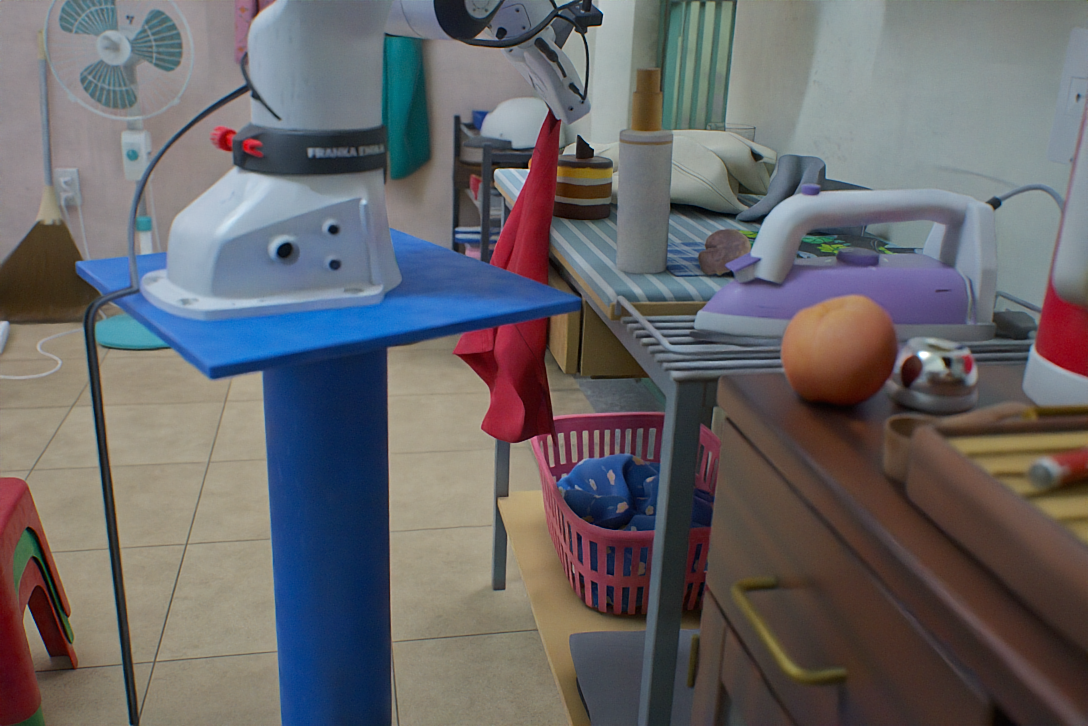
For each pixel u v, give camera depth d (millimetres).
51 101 3368
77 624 1794
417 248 1047
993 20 1096
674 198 1352
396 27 1054
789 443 656
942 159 1196
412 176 3696
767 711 709
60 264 3359
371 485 946
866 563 575
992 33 1099
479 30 1038
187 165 3523
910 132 1261
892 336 687
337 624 971
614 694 1257
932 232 980
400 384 2994
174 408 2745
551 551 1709
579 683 1279
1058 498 498
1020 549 481
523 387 1275
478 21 1021
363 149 839
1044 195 1024
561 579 1626
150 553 2031
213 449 2509
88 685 1638
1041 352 740
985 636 458
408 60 3372
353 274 856
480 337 1366
